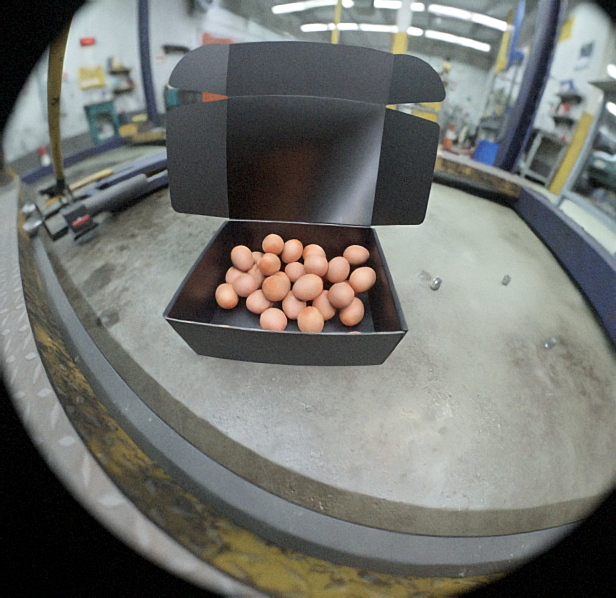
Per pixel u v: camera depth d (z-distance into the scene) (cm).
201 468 11.3
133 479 6.3
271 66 28.0
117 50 179.5
